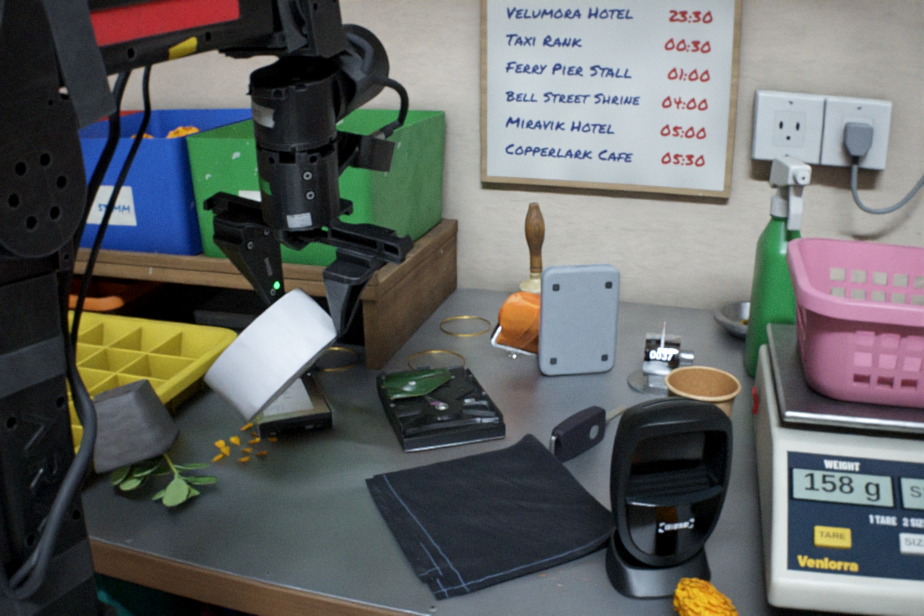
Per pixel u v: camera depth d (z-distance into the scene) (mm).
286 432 815
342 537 658
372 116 1175
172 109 1259
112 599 717
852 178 990
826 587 526
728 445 564
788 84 1021
